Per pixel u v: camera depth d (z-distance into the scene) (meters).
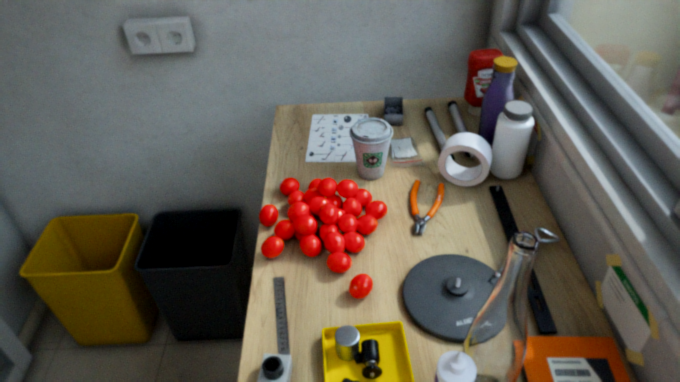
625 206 0.777
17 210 1.756
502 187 1.082
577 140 0.915
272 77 1.460
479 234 0.976
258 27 1.362
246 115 1.540
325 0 1.321
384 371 0.758
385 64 1.447
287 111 1.350
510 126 1.010
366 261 0.932
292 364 0.768
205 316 1.722
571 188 0.927
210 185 1.714
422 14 1.355
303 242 0.928
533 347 0.771
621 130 0.883
